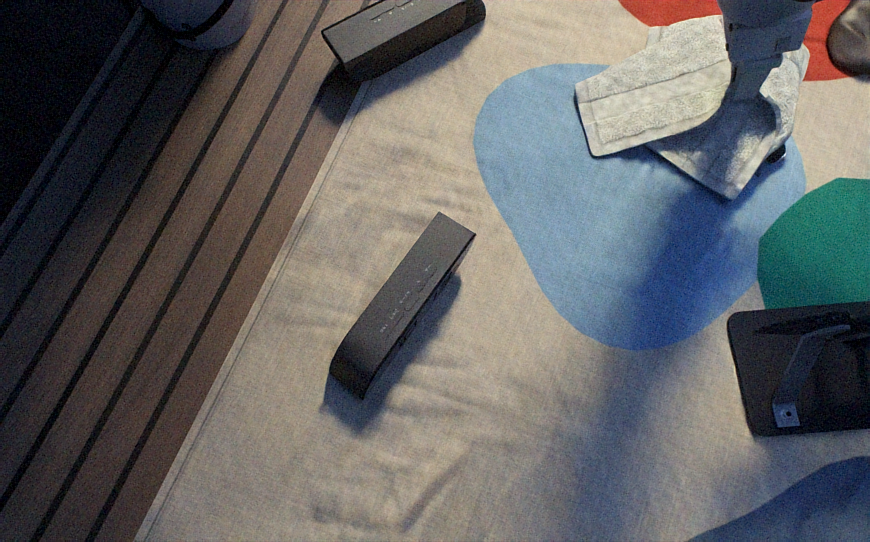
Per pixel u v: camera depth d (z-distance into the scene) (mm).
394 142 674
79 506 570
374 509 581
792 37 534
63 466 578
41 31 1584
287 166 662
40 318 610
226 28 671
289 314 622
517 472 595
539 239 655
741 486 603
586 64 709
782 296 652
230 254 635
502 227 656
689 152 677
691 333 638
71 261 625
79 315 612
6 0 1599
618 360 627
